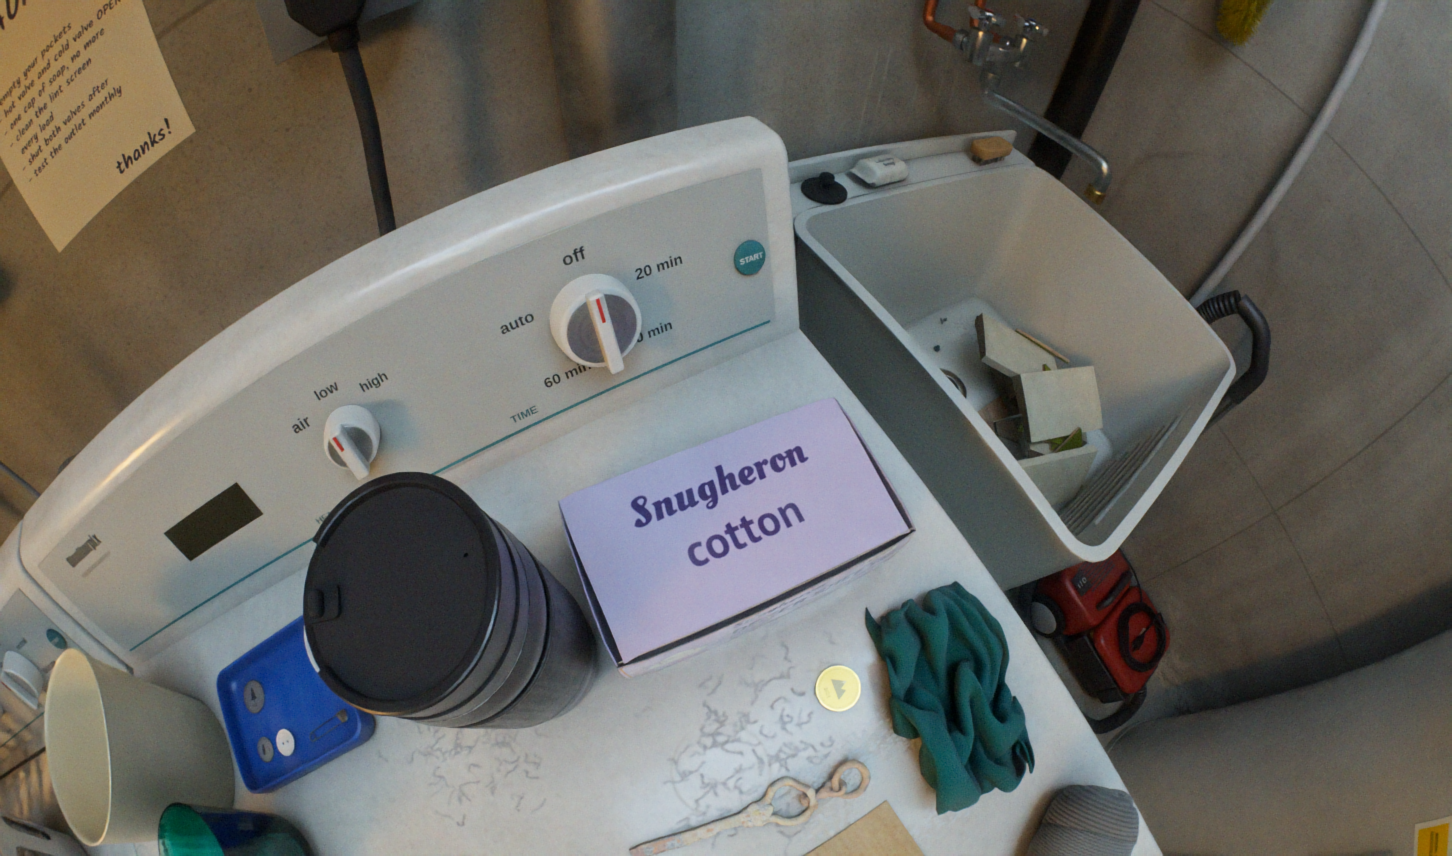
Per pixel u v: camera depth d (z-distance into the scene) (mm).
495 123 381
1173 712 1026
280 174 284
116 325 234
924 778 232
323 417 238
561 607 187
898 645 263
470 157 394
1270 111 398
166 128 175
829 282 555
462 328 262
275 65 213
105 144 133
